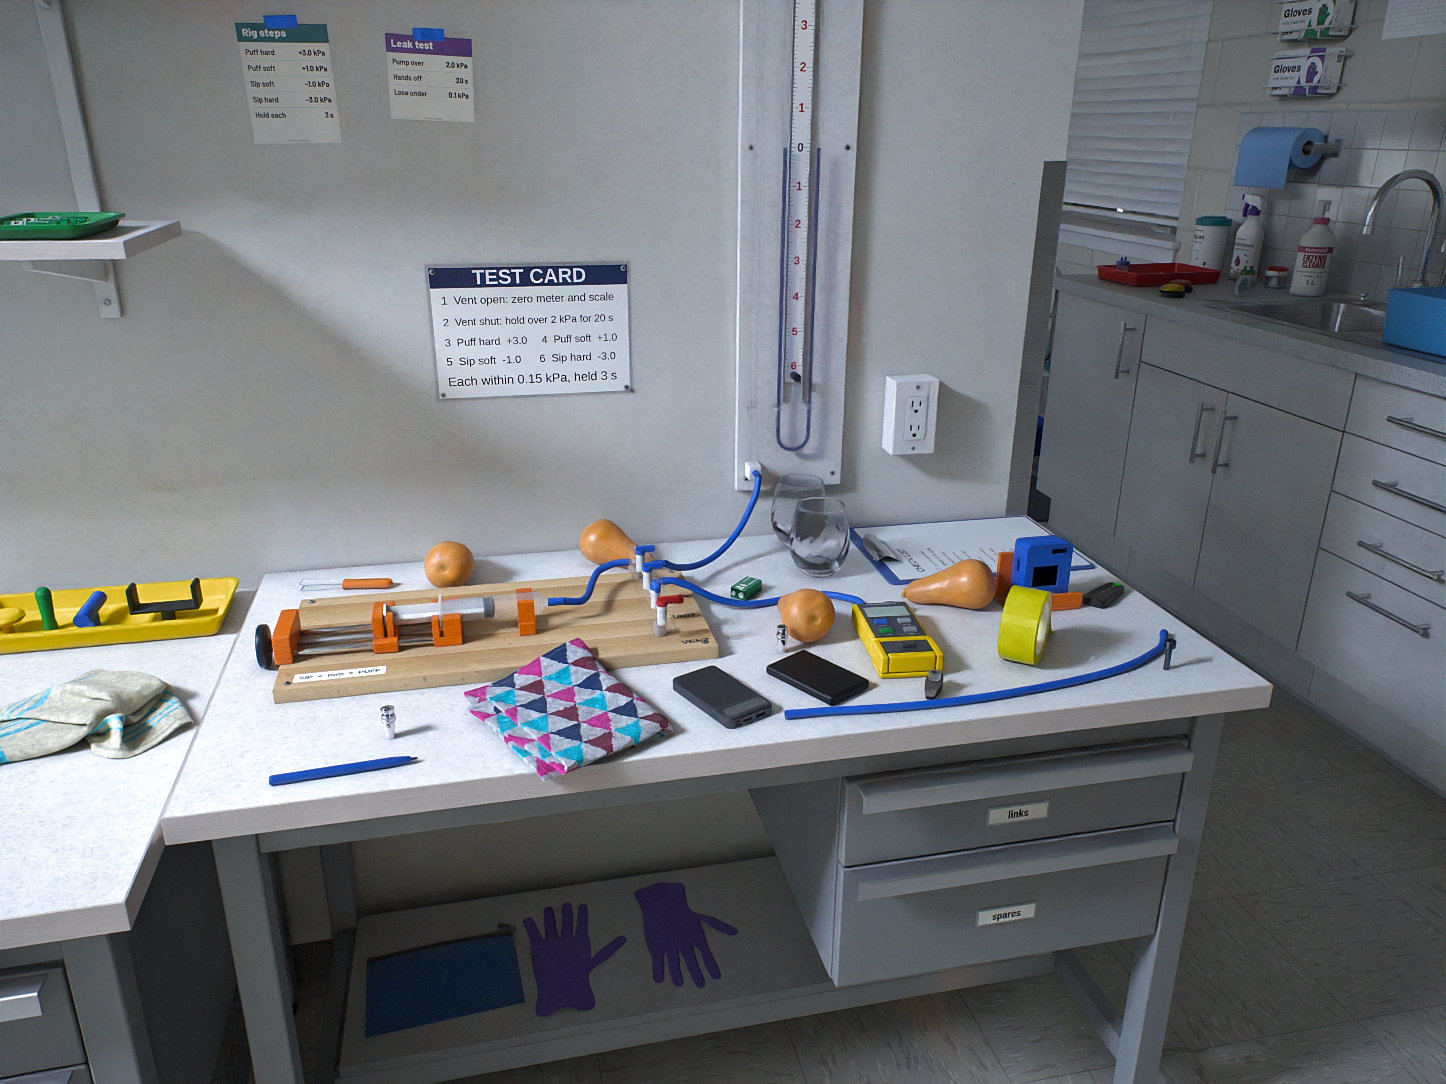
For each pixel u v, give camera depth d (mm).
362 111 1388
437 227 1455
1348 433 2474
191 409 1466
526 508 1620
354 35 1357
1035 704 1226
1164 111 3998
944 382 1703
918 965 1346
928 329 1666
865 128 1538
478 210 1460
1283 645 2814
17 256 1122
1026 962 1693
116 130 1336
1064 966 1683
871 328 1644
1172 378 3071
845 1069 1685
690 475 1660
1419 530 2307
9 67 1291
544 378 1554
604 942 1688
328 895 1707
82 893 952
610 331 1552
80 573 1508
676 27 1437
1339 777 2448
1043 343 1717
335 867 1692
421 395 1527
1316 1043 1746
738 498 1692
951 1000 1818
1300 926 1996
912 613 1380
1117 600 1494
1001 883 1330
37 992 961
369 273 1456
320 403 1500
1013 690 1237
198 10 1312
